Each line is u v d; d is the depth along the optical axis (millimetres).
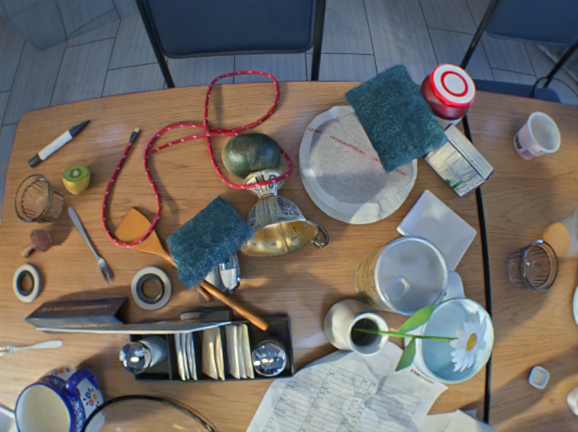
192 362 404
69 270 453
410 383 428
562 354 434
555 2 616
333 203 454
